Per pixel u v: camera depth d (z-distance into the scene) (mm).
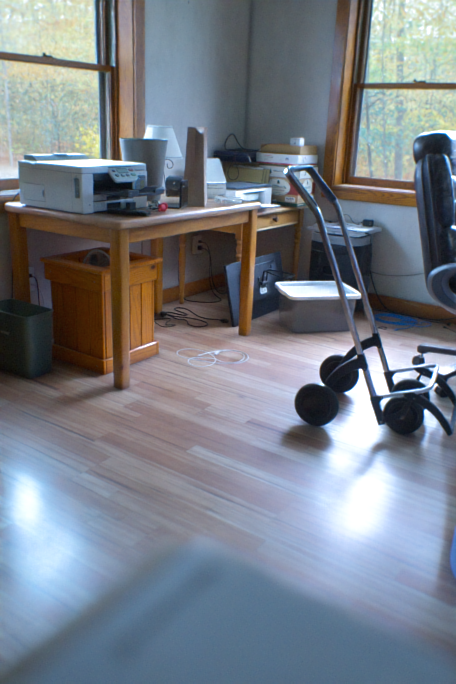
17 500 1967
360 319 3981
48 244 3271
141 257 3097
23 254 3004
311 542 1825
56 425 2455
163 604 302
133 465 2193
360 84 4067
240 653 276
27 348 2816
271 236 4572
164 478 2121
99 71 3481
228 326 3737
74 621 310
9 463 2174
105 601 323
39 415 2531
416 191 2800
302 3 4021
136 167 2858
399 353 3402
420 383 2603
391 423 2496
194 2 3772
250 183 3993
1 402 2631
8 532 1815
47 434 2382
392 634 290
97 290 2834
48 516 1895
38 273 3259
